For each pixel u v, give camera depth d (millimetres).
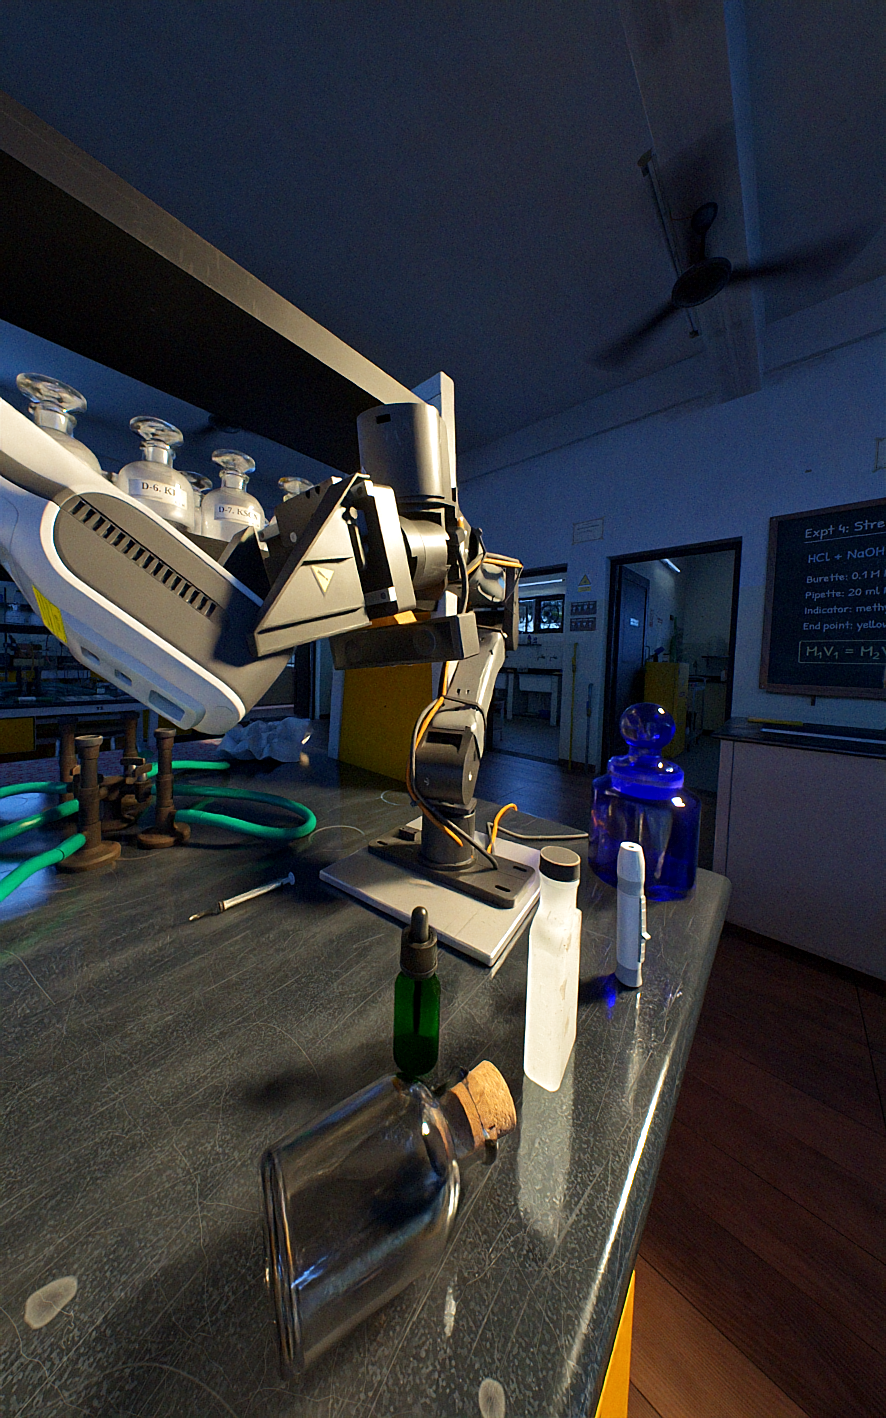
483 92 1764
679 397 3285
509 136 1909
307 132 1915
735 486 3084
